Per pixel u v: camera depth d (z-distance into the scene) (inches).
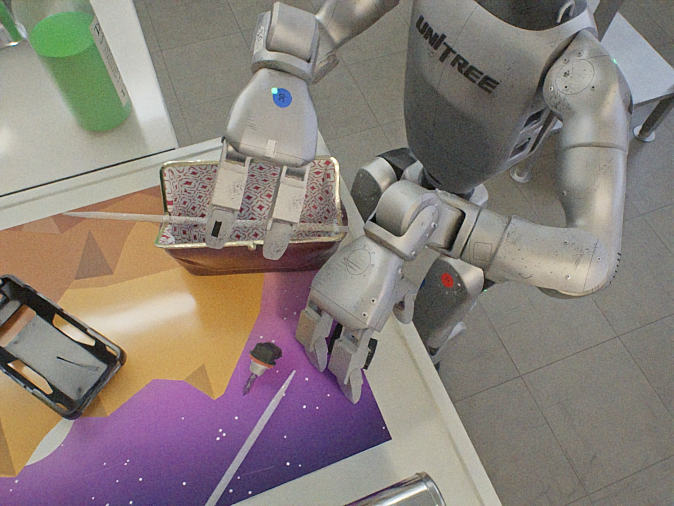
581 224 20.63
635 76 70.11
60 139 30.08
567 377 60.16
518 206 71.28
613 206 20.42
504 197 71.95
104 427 22.54
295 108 19.57
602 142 20.51
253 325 24.85
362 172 39.77
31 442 22.20
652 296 65.21
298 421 22.79
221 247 20.55
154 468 21.80
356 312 19.66
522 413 58.15
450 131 27.66
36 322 24.37
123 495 21.29
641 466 55.73
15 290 24.83
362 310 19.61
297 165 19.70
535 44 21.99
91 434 22.39
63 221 27.41
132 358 24.00
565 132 21.48
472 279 35.23
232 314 25.10
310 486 21.63
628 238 69.16
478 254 21.00
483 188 35.49
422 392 23.54
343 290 20.29
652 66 71.07
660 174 74.28
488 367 60.57
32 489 21.34
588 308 64.29
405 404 23.28
